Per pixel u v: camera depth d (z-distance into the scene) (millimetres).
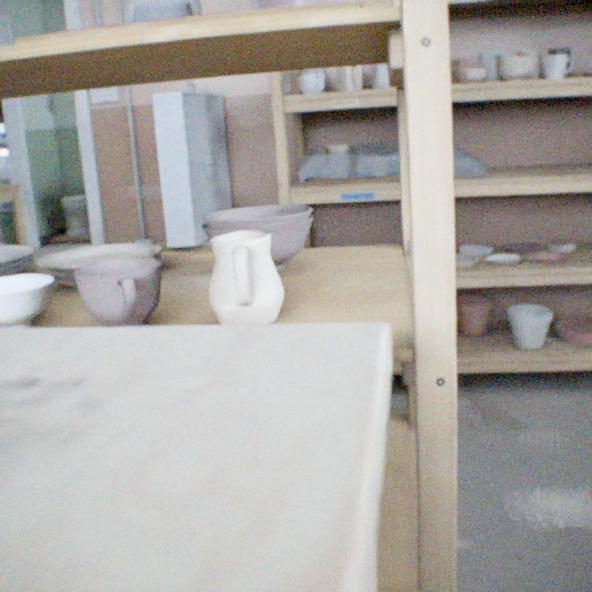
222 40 642
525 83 2214
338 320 756
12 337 557
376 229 2867
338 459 321
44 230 6858
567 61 2437
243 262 704
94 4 2813
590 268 2319
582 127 2637
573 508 1759
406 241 1124
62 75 852
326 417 368
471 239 2812
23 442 360
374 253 1101
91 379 449
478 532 1701
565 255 2447
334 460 320
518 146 2695
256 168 2889
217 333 530
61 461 336
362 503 284
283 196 2431
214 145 2682
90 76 907
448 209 611
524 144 2689
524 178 2286
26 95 1154
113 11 2828
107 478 317
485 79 2506
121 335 542
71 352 508
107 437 361
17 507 295
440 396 652
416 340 643
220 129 2764
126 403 405
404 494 967
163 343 515
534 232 2763
